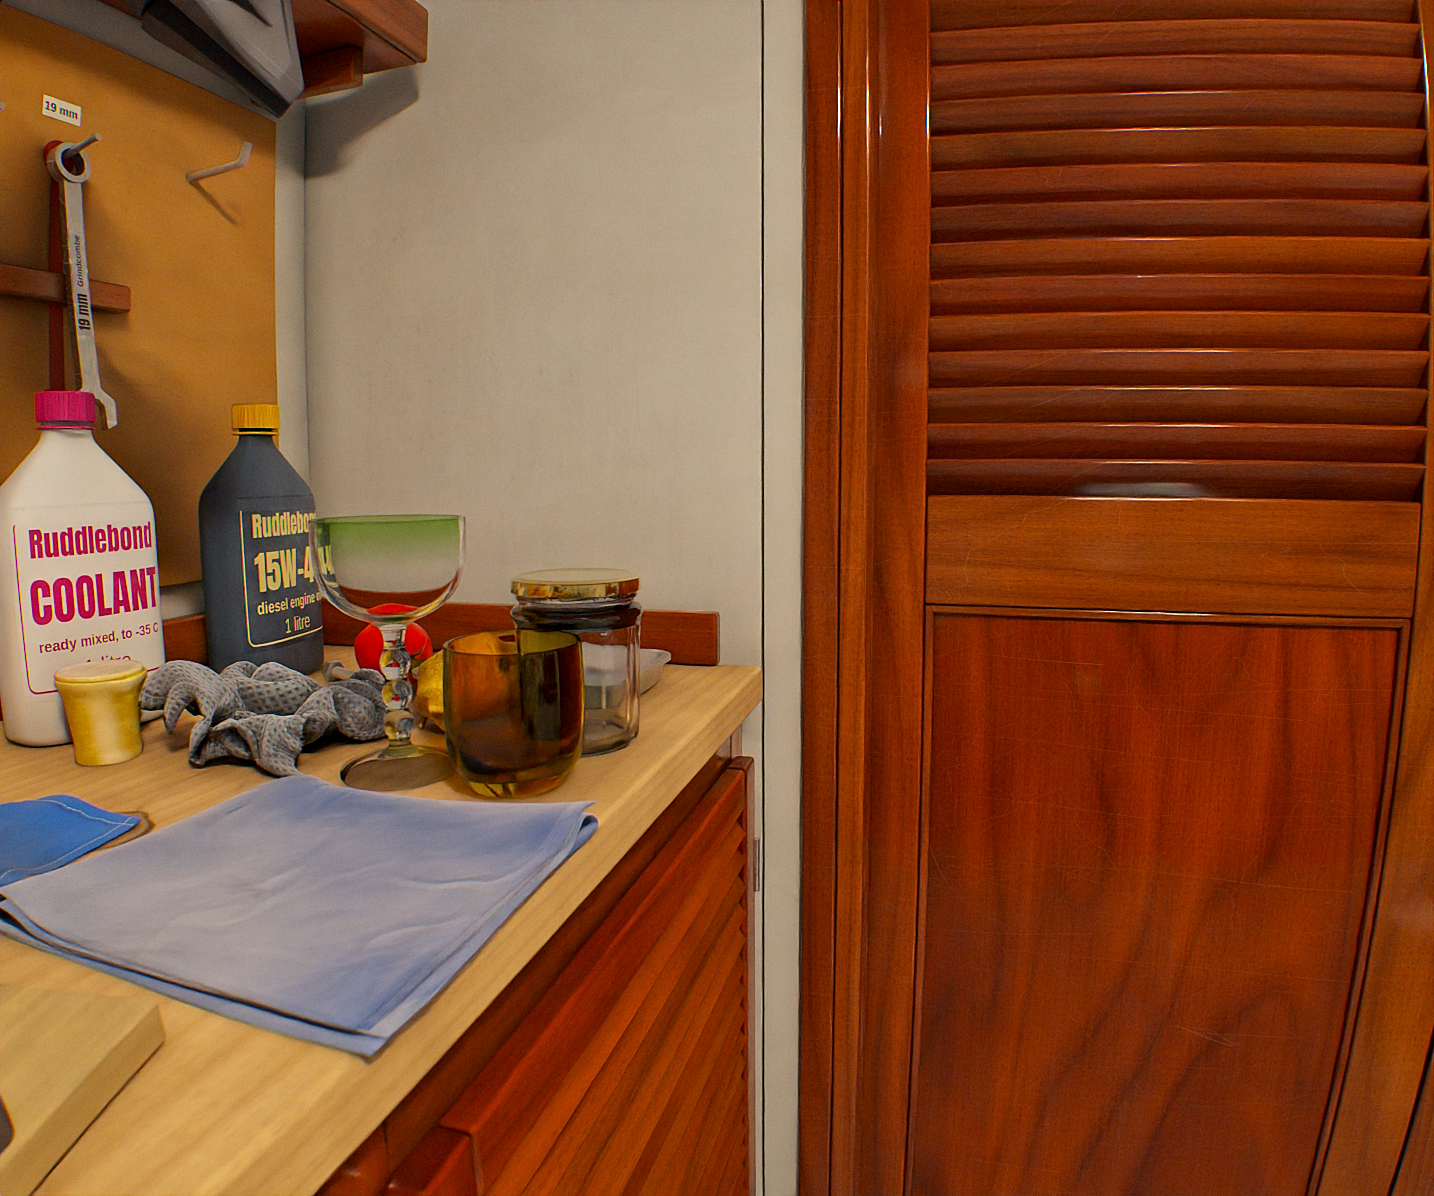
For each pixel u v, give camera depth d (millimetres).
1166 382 823
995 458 870
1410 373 762
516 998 395
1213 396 801
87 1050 217
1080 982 895
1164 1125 891
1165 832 859
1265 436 795
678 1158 587
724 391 823
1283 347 795
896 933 925
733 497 832
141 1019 237
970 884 911
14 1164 169
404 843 399
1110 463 825
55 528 525
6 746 527
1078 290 820
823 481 800
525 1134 362
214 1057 245
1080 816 877
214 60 375
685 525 847
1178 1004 874
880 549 884
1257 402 795
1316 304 780
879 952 932
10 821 388
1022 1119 927
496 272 863
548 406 866
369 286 898
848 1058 859
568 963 445
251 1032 259
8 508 506
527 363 866
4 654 517
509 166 847
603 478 861
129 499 578
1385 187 748
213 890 344
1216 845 849
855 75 753
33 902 302
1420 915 798
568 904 404
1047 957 901
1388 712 797
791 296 799
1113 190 808
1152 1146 896
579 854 415
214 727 495
